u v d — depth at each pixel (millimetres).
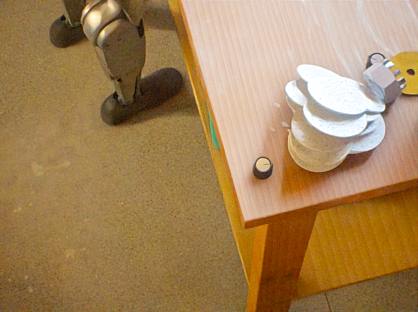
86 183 2074
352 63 1219
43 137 2115
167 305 1973
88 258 2010
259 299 1615
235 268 2004
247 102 1197
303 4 1252
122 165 2091
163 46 2205
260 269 1446
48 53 2195
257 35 1234
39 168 2086
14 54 2194
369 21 1243
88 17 1783
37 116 2134
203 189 2071
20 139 2113
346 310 1972
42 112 2138
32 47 2201
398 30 1238
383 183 1157
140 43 1867
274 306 1695
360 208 1739
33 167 2087
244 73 1212
